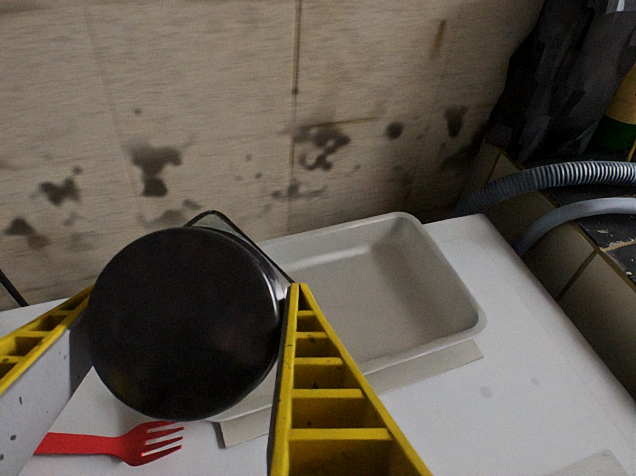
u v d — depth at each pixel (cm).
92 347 9.4
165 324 9.6
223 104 38.7
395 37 39.3
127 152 39.0
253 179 45.8
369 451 6.6
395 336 36.3
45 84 32.7
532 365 36.0
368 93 42.8
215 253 9.8
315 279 39.6
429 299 39.0
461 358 35.7
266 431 30.8
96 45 32.0
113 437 29.7
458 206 50.2
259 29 35.0
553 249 45.4
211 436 30.6
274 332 9.7
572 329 38.8
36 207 39.9
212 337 9.6
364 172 50.3
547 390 34.6
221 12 33.2
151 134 38.5
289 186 48.2
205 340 9.6
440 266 38.6
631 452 31.6
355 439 6.5
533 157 47.8
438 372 34.7
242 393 9.5
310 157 46.2
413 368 34.8
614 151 51.0
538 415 33.2
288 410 7.1
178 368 9.5
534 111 42.8
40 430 8.5
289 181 47.6
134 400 9.4
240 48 35.6
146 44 33.1
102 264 47.5
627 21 37.9
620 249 40.1
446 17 39.5
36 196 39.1
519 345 37.2
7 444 7.5
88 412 31.0
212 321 9.6
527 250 49.0
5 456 7.4
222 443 30.3
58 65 32.1
